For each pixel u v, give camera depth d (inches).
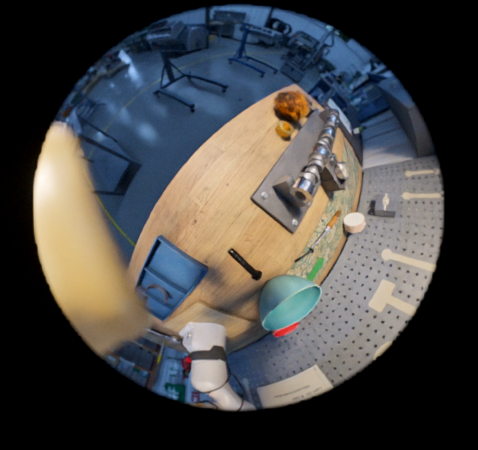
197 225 9.07
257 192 9.34
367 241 9.26
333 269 12.44
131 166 34.49
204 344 5.63
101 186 29.57
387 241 5.76
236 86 42.12
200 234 9.14
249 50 39.99
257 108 9.65
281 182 7.97
